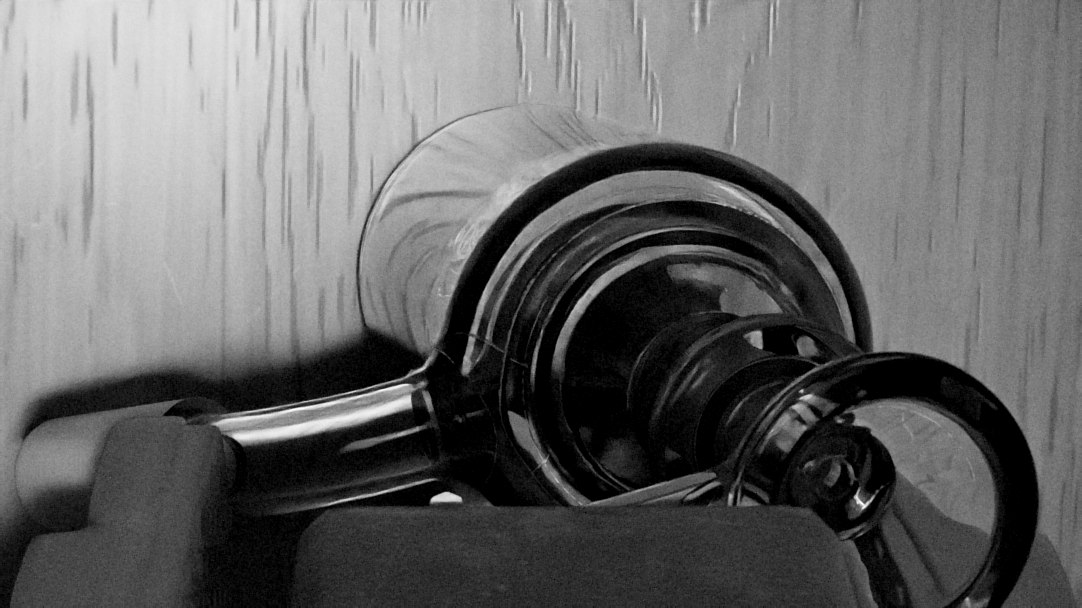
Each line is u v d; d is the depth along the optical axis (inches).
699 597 5.49
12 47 12.48
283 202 12.81
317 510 13.05
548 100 12.98
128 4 12.55
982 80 13.36
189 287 12.79
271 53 12.70
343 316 12.94
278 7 12.68
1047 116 13.45
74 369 12.74
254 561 13.02
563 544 5.71
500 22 12.88
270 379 12.92
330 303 12.92
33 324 12.67
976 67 13.35
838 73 13.22
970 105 13.37
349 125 12.82
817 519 5.87
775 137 13.21
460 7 12.84
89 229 12.66
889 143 13.32
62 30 12.51
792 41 13.16
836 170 13.29
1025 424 13.65
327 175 12.83
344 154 12.83
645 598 5.49
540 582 5.55
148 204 12.70
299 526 13.04
